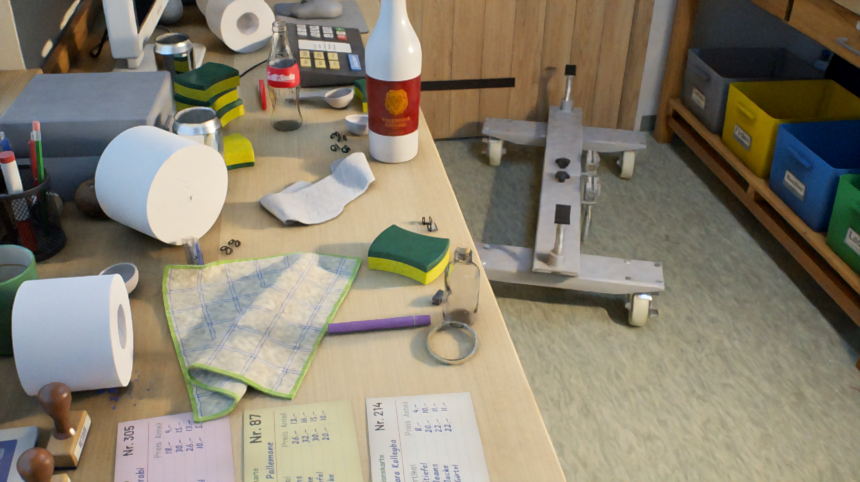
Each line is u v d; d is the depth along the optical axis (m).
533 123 3.180
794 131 2.604
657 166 3.231
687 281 2.580
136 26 1.326
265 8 1.628
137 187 0.987
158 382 0.846
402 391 0.844
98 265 1.019
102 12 1.856
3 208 0.975
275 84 1.302
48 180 1.001
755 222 2.890
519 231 2.807
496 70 3.254
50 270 1.008
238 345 0.870
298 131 1.350
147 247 1.055
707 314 2.439
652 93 3.419
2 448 0.747
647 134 3.474
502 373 0.869
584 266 2.370
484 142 3.375
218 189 1.080
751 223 2.883
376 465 0.759
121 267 0.979
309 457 0.765
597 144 3.072
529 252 2.424
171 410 0.813
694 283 2.571
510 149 3.326
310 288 0.975
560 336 2.341
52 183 1.126
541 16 3.165
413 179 1.221
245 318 0.907
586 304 2.470
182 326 0.919
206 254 1.045
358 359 0.883
